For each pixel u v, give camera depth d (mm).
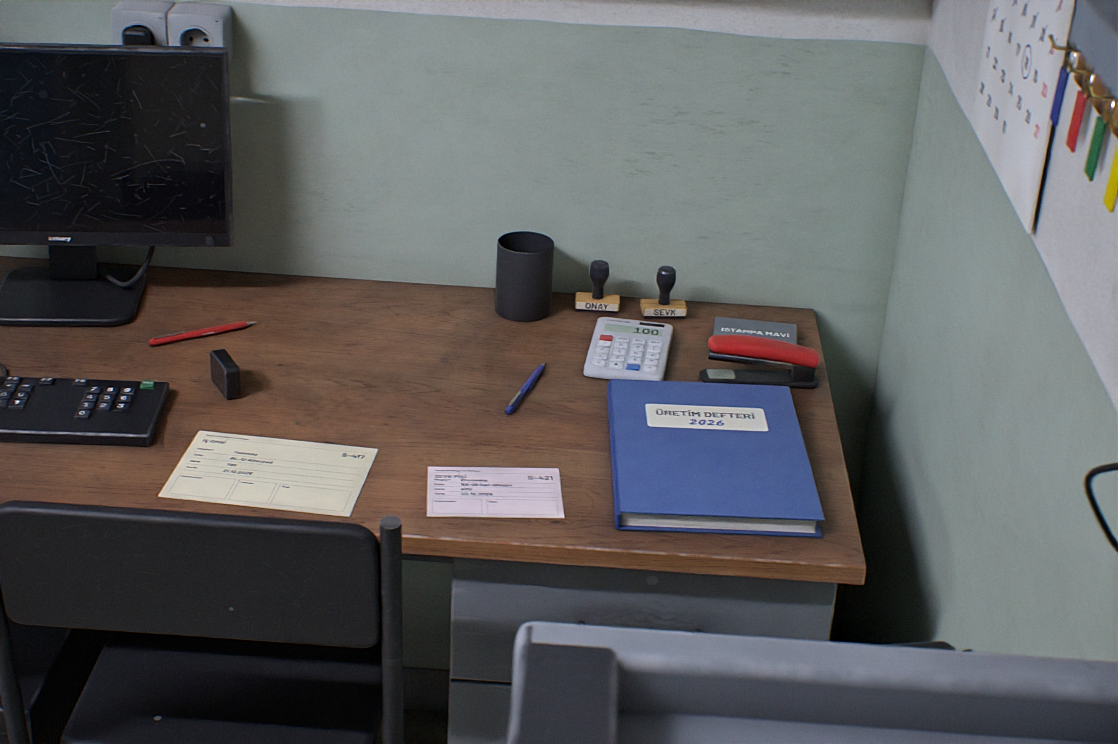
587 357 2188
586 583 1872
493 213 2350
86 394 2021
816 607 1872
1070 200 1487
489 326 2285
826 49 2225
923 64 2227
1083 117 1463
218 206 2223
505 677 1934
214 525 1718
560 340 2258
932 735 819
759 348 2142
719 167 2304
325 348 2203
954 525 1860
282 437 1993
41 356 2143
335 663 2093
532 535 1832
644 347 2215
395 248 2380
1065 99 1525
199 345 2192
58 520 1724
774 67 2239
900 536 2169
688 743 805
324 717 2000
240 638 1803
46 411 1987
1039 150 1568
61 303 2254
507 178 2326
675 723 817
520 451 1991
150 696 2019
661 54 2238
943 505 1923
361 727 1988
